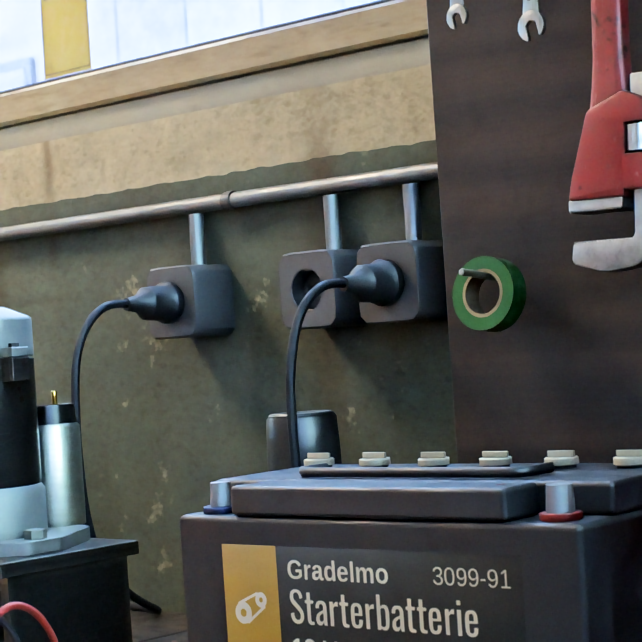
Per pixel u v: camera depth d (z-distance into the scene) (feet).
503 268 4.583
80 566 4.696
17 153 6.555
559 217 4.602
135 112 6.479
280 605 3.946
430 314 5.063
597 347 4.537
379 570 3.752
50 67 6.892
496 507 3.545
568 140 4.572
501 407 4.758
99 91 6.565
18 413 4.741
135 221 6.053
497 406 4.767
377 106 5.329
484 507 3.565
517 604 3.518
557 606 3.456
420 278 5.022
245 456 5.783
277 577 3.949
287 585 3.929
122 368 6.190
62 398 6.428
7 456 4.706
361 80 5.369
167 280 5.746
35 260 6.505
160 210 5.930
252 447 5.759
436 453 4.152
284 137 5.603
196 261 5.823
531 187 4.660
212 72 6.143
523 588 3.508
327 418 4.814
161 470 6.070
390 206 5.310
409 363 5.283
